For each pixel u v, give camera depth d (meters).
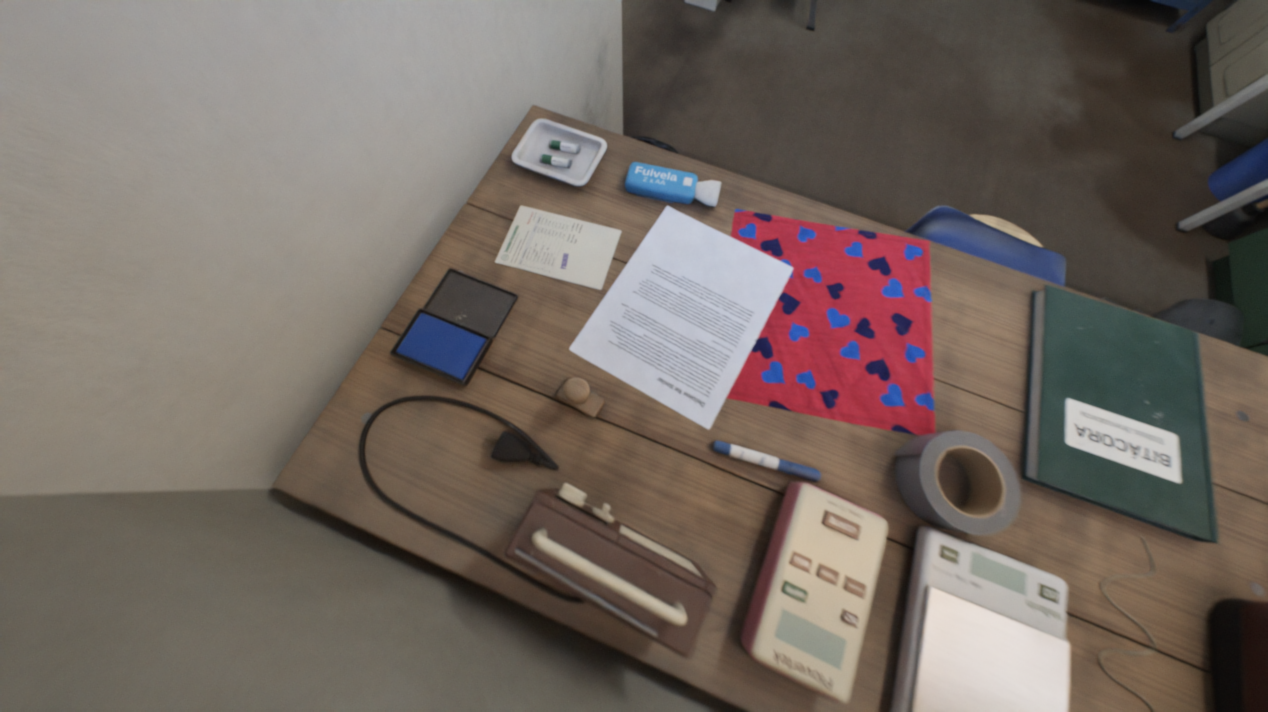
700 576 0.389
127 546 0.320
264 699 0.240
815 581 0.444
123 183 0.314
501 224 0.634
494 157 0.745
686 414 0.546
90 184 0.299
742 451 0.519
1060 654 0.439
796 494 0.479
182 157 0.341
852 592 0.440
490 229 0.631
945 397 0.567
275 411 0.517
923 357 0.584
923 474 0.485
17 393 0.304
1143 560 0.506
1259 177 1.532
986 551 0.478
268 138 0.394
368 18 0.440
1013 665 0.435
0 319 0.283
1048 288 0.604
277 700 0.243
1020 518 0.518
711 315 0.595
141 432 0.388
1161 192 1.655
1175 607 0.490
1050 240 1.559
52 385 0.320
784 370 0.571
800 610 0.434
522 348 0.569
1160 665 0.470
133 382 0.368
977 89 1.812
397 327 0.573
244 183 0.390
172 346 0.385
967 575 0.467
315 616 0.332
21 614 0.228
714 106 1.727
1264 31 1.631
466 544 0.482
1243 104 1.634
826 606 0.436
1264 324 1.301
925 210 1.586
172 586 0.298
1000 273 0.635
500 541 0.489
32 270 0.288
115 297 0.335
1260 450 0.557
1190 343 0.582
